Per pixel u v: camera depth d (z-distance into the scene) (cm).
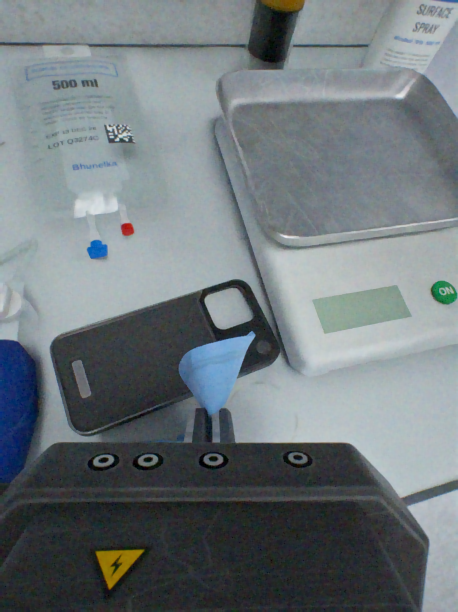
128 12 44.6
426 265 34.1
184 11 45.9
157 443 11.5
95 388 28.1
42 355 29.8
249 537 8.3
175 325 31.2
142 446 11.3
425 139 40.5
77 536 8.2
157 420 29.0
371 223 34.1
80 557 7.7
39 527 8.4
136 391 28.4
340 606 6.8
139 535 8.3
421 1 42.3
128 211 36.9
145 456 10.7
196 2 45.4
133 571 7.4
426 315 31.7
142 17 45.4
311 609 6.7
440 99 39.7
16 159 37.7
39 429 27.5
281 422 30.3
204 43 49.8
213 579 7.3
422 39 45.7
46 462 10.4
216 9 46.6
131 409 27.8
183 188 39.2
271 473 10.2
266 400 30.9
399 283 32.8
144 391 28.5
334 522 8.8
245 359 30.8
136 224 36.4
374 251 33.9
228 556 7.8
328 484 9.8
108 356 29.3
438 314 31.9
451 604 105.2
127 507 9.1
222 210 38.7
